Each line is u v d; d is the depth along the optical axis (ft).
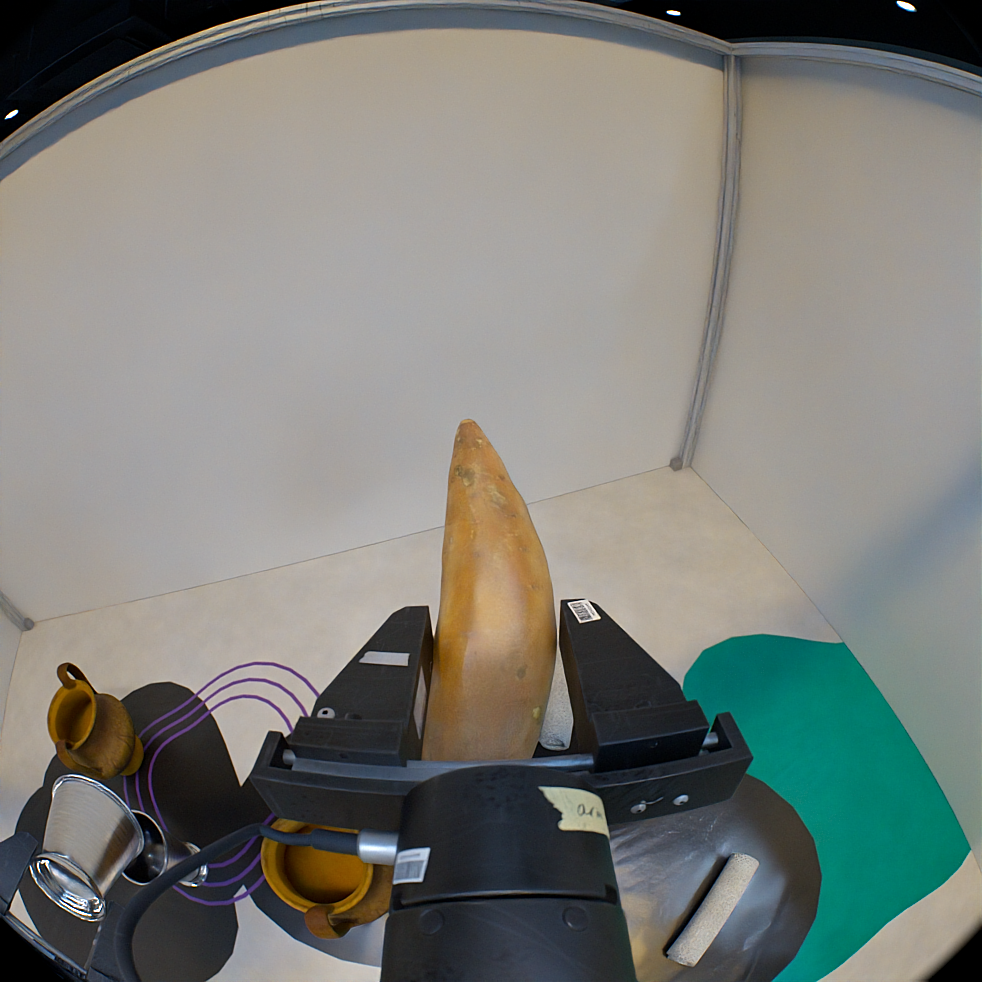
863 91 0.805
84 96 0.637
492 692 0.568
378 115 1.203
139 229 1.117
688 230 1.828
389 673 0.510
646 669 0.496
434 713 0.586
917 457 1.222
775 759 1.369
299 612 2.043
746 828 1.180
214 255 1.306
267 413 1.755
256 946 0.843
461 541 0.647
